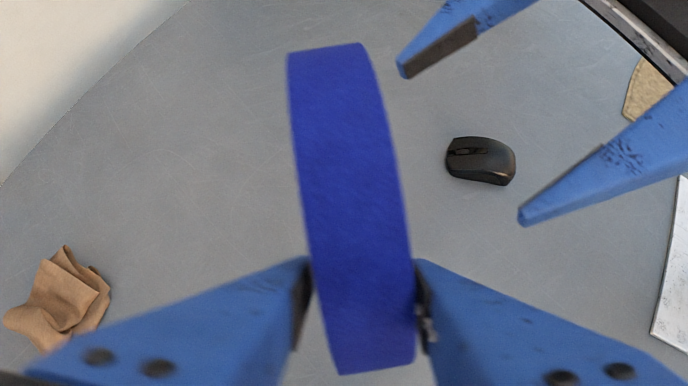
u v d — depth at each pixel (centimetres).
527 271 53.7
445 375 7.3
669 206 58.7
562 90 69.8
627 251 54.9
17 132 71.1
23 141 73.5
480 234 56.2
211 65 70.7
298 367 47.6
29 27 63.1
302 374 47.2
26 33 63.2
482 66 71.7
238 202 57.9
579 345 5.7
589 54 75.2
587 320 50.2
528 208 13.6
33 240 54.0
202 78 69.2
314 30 75.2
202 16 77.5
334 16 77.3
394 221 10.1
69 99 80.4
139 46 73.6
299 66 12.0
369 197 10.1
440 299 8.7
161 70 70.3
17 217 55.7
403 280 10.3
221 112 65.6
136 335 5.8
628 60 75.4
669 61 13.7
